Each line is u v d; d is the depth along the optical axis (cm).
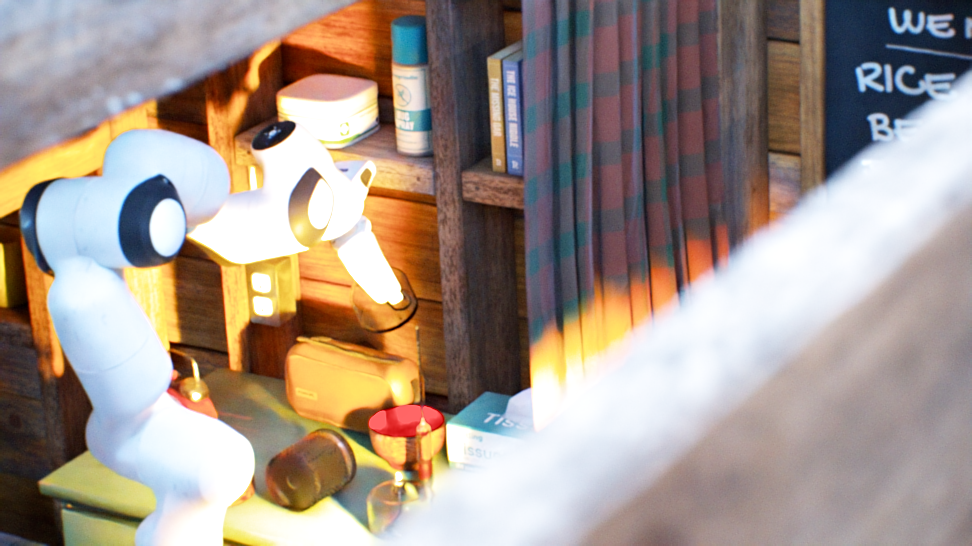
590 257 339.6
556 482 69.1
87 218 330.1
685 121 356.7
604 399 73.7
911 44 350.7
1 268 457.4
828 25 355.9
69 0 143.7
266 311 424.7
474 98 396.8
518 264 415.2
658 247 353.4
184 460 340.9
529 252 328.7
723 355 76.0
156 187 330.4
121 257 330.2
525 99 321.4
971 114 94.2
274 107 424.9
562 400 73.8
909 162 90.0
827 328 79.6
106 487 394.1
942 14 347.0
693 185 360.2
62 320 330.7
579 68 329.6
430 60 391.9
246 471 343.2
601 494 68.9
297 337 440.3
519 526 66.9
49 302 331.9
